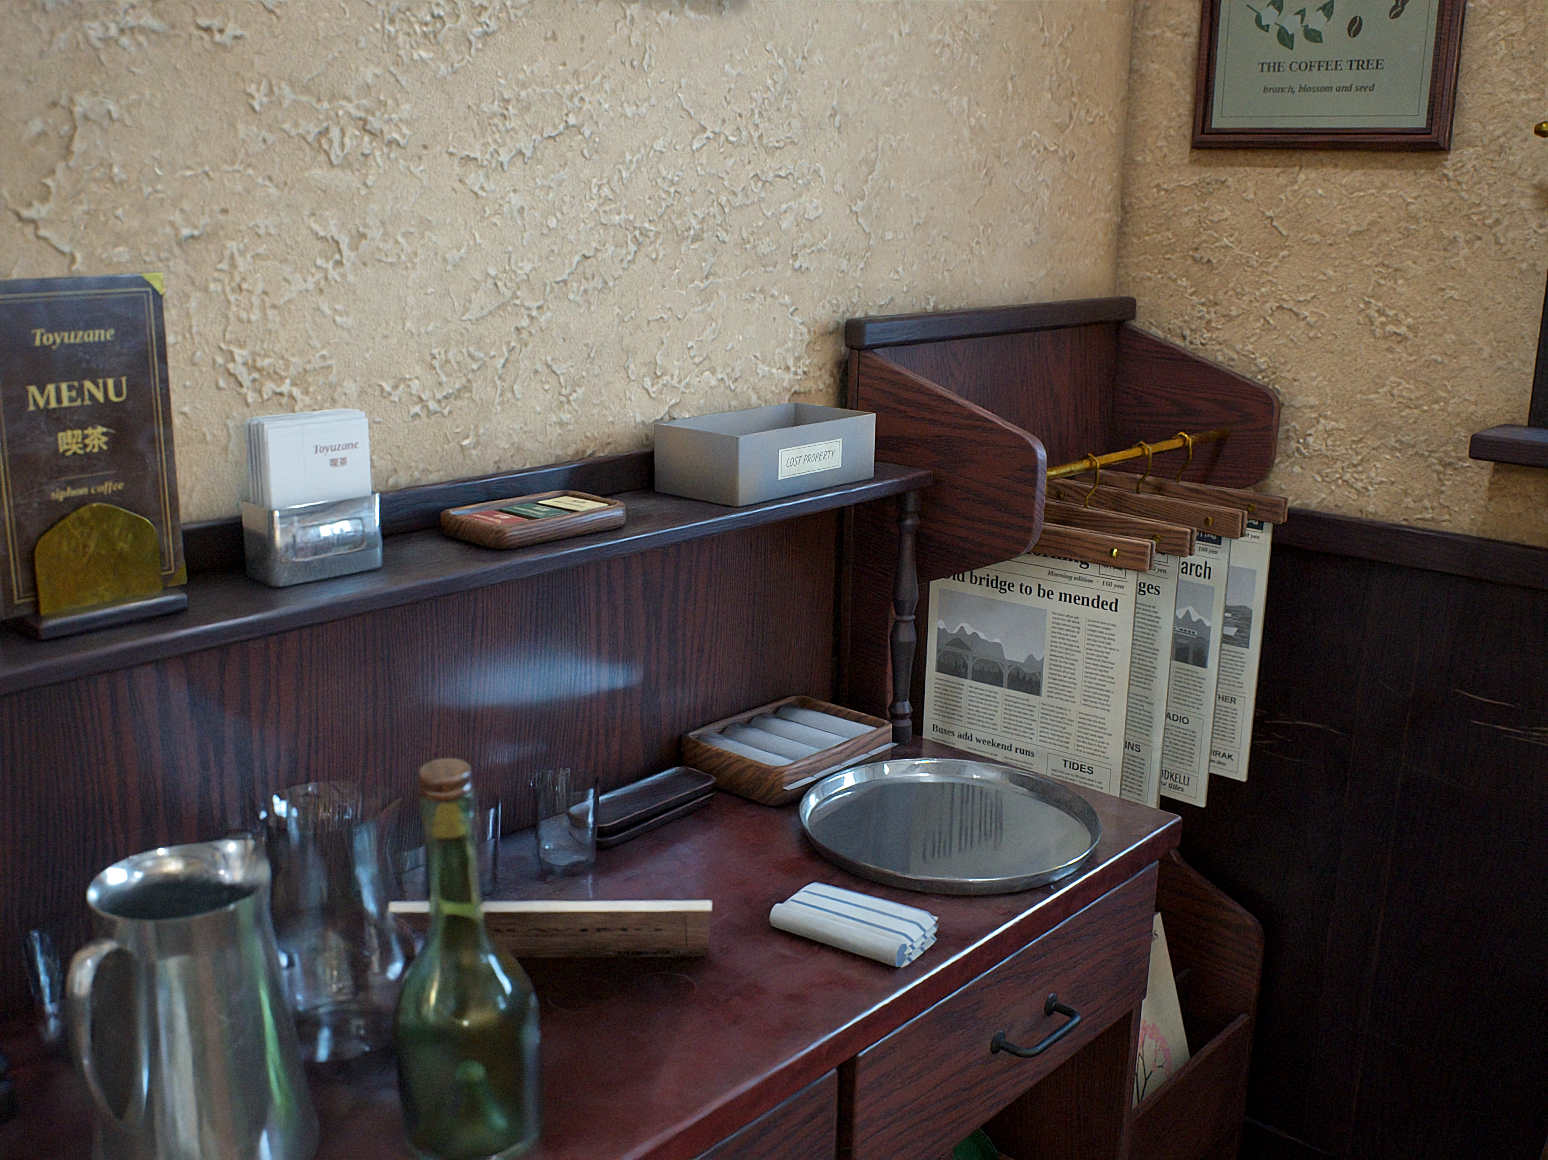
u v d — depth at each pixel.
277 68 1.203
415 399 1.361
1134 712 1.850
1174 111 2.132
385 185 1.297
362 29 1.253
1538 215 1.840
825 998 1.202
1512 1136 2.056
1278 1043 2.276
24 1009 1.150
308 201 1.246
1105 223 2.193
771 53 1.618
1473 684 1.988
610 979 1.225
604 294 1.505
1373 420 2.023
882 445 1.759
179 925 0.890
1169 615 1.791
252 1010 0.930
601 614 1.535
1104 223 2.191
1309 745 2.159
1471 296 1.910
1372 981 2.157
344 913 1.326
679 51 1.520
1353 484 2.057
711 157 1.580
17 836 1.123
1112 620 1.728
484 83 1.353
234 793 1.256
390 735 1.365
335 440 1.173
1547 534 1.900
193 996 0.904
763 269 1.670
